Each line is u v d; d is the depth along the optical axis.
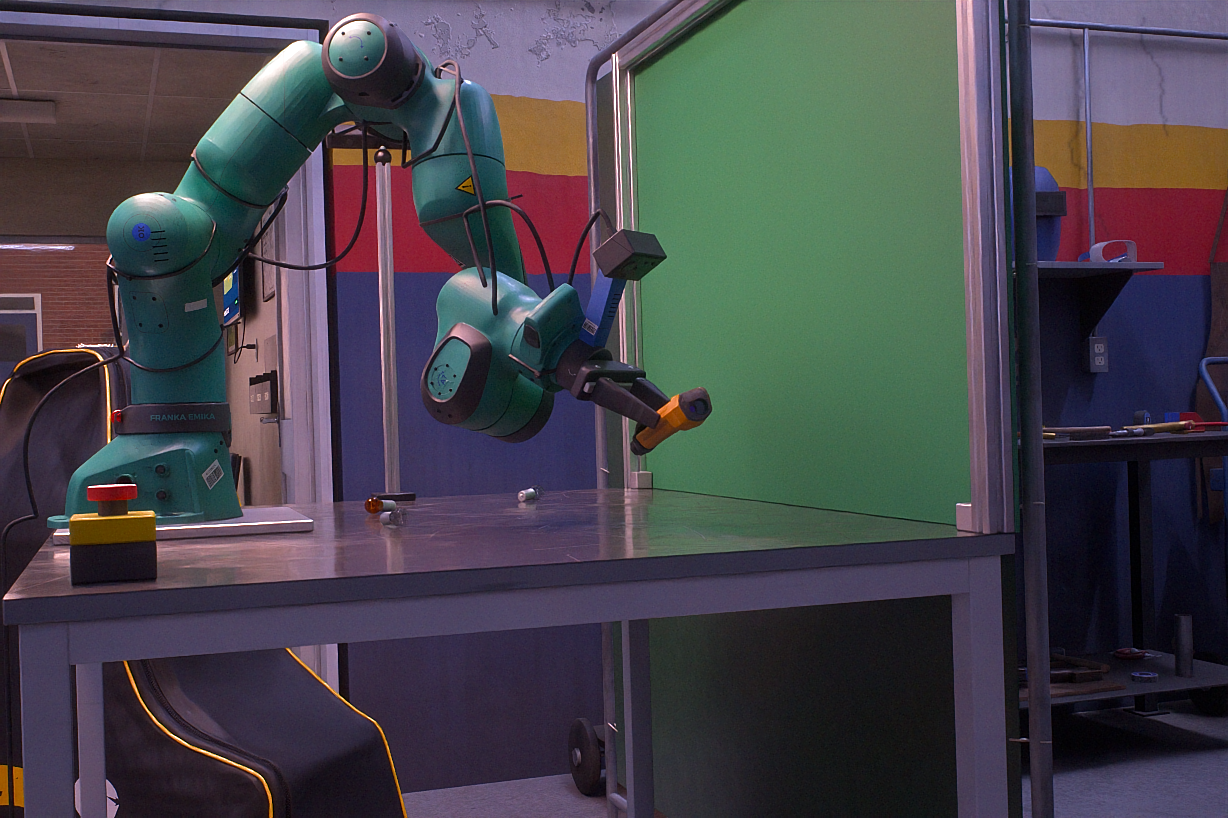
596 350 1.546
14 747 2.738
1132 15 4.719
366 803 2.945
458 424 1.608
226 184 1.716
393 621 1.199
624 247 1.500
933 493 1.522
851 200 1.675
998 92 1.380
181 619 1.145
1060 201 4.239
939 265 1.497
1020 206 1.623
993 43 1.379
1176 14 4.779
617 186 2.380
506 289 1.597
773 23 1.861
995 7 1.380
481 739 3.956
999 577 1.387
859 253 1.660
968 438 1.455
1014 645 1.673
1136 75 4.722
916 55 1.529
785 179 1.841
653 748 2.801
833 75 1.708
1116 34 4.697
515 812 3.664
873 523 1.538
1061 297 4.614
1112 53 4.691
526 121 4.015
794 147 1.813
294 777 2.669
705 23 2.077
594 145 3.033
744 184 1.963
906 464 1.573
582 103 4.072
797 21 1.795
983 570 1.382
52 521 1.654
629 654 2.344
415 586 1.195
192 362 1.694
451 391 1.586
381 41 1.624
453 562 1.266
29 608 1.100
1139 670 4.224
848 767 2.060
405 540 1.504
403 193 3.896
